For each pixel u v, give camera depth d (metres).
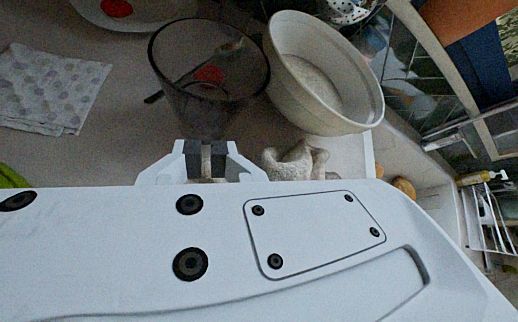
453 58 0.409
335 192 0.066
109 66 0.169
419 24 0.240
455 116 0.403
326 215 0.056
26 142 0.119
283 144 0.251
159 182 0.061
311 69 0.262
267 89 0.200
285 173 0.160
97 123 0.157
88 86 0.155
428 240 0.054
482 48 0.352
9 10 0.138
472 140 0.465
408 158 0.525
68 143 0.139
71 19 0.161
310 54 0.269
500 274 0.829
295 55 0.264
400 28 0.255
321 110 0.162
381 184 0.079
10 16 0.137
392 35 0.274
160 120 0.187
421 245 0.053
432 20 0.243
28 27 0.140
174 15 0.220
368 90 0.249
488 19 0.212
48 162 0.126
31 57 0.131
